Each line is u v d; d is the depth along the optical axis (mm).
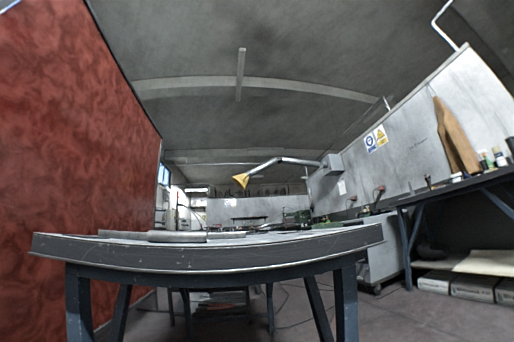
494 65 2339
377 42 2661
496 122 726
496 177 556
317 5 2114
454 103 1064
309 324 1036
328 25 2460
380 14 2085
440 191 919
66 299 198
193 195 11499
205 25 2380
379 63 3175
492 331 349
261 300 1638
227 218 6123
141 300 1024
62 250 196
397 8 1901
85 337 187
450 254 1030
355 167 2751
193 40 2621
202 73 3413
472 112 909
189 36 2527
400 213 1339
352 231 298
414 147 1608
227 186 12103
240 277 287
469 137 965
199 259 245
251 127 5700
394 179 1933
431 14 1810
